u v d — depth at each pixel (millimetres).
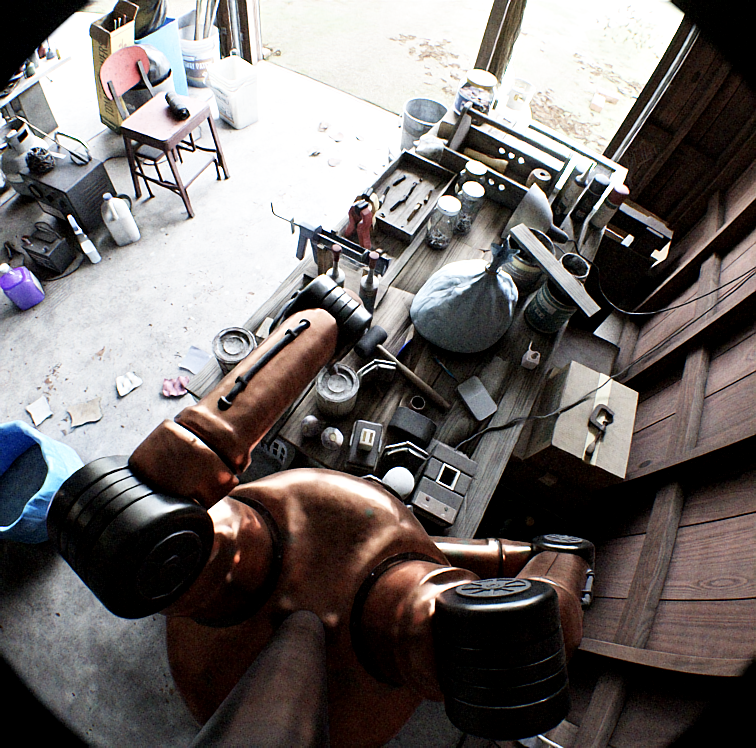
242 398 391
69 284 1999
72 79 2805
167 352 1908
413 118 1952
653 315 2210
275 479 533
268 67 3070
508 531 1607
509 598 322
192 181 2201
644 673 943
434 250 1432
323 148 2679
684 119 1961
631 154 2273
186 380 1839
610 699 937
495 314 1145
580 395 1414
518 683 287
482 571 622
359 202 1255
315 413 1118
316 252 1249
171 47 2322
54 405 1724
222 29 2882
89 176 1907
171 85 2202
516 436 1164
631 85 3844
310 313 479
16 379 1747
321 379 1028
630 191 2445
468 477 1021
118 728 1239
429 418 1154
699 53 1653
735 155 1853
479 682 296
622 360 2180
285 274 2187
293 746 107
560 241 1387
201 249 2192
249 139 2638
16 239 2081
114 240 2115
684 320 1825
